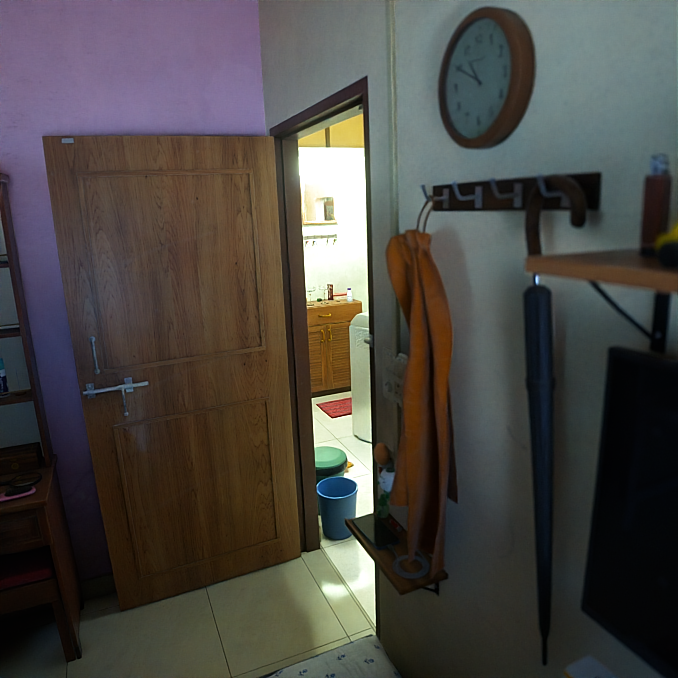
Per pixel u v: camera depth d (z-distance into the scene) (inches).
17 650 81.33
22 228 77.95
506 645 43.97
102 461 83.40
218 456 91.79
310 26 65.76
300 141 167.91
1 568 75.24
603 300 30.86
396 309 53.83
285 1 72.78
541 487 34.93
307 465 101.09
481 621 47.14
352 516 108.72
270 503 98.11
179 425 87.70
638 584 27.08
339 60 59.38
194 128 84.77
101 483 84.00
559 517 36.45
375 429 63.49
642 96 26.67
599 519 29.15
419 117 46.15
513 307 38.27
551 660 38.79
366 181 57.29
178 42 81.10
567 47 30.58
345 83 58.75
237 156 82.97
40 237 79.19
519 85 32.97
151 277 81.11
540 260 24.71
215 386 89.05
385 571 52.35
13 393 80.44
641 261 22.22
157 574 91.03
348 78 57.90
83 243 76.02
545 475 34.69
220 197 83.15
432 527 51.37
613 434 27.62
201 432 89.59
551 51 31.73
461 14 38.96
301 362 96.18
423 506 50.60
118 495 85.57
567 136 31.62
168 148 78.38
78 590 88.43
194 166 80.51
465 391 45.21
